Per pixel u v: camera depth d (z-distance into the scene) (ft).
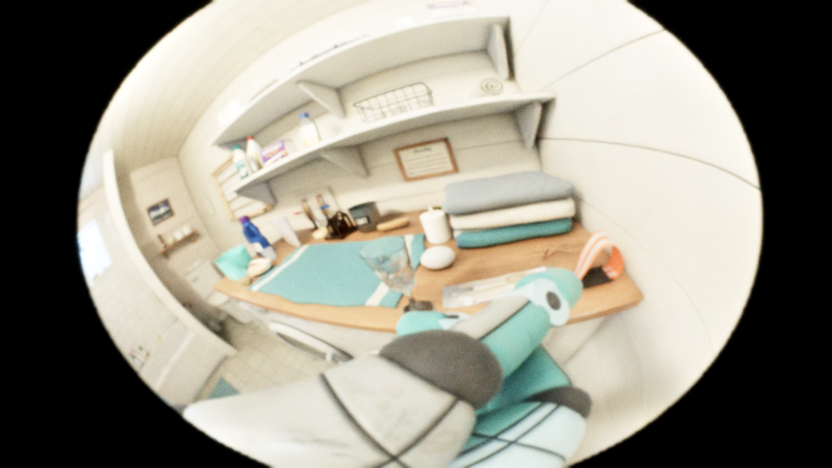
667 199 0.488
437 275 1.516
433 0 1.172
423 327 0.282
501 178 1.857
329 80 1.958
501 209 1.589
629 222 0.856
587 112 0.934
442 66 1.975
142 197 2.457
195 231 4.447
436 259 1.486
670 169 0.419
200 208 4.811
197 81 1.398
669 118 0.288
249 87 2.382
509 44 1.322
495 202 1.480
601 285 0.895
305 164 3.126
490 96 1.370
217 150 3.339
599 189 1.171
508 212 1.541
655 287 0.562
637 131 0.555
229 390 1.597
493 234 1.642
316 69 1.518
